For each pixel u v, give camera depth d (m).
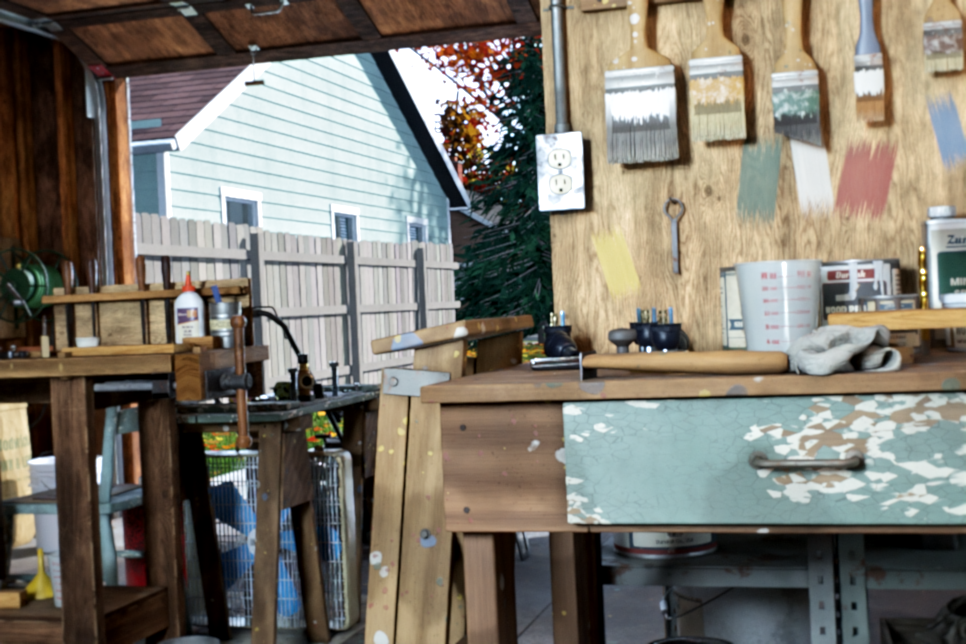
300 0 5.527
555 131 1.996
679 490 1.390
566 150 1.974
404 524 1.628
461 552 1.931
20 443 5.640
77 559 2.998
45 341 3.083
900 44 1.881
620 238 1.995
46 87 6.527
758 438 1.366
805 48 1.917
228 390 2.931
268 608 3.430
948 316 1.436
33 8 5.605
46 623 3.068
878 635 3.557
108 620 3.084
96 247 6.470
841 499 1.345
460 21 5.647
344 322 14.459
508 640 1.551
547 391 1.417
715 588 2.575
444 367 1.620
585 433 1.416
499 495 1.465
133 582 4.264
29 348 3.341
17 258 6.419
